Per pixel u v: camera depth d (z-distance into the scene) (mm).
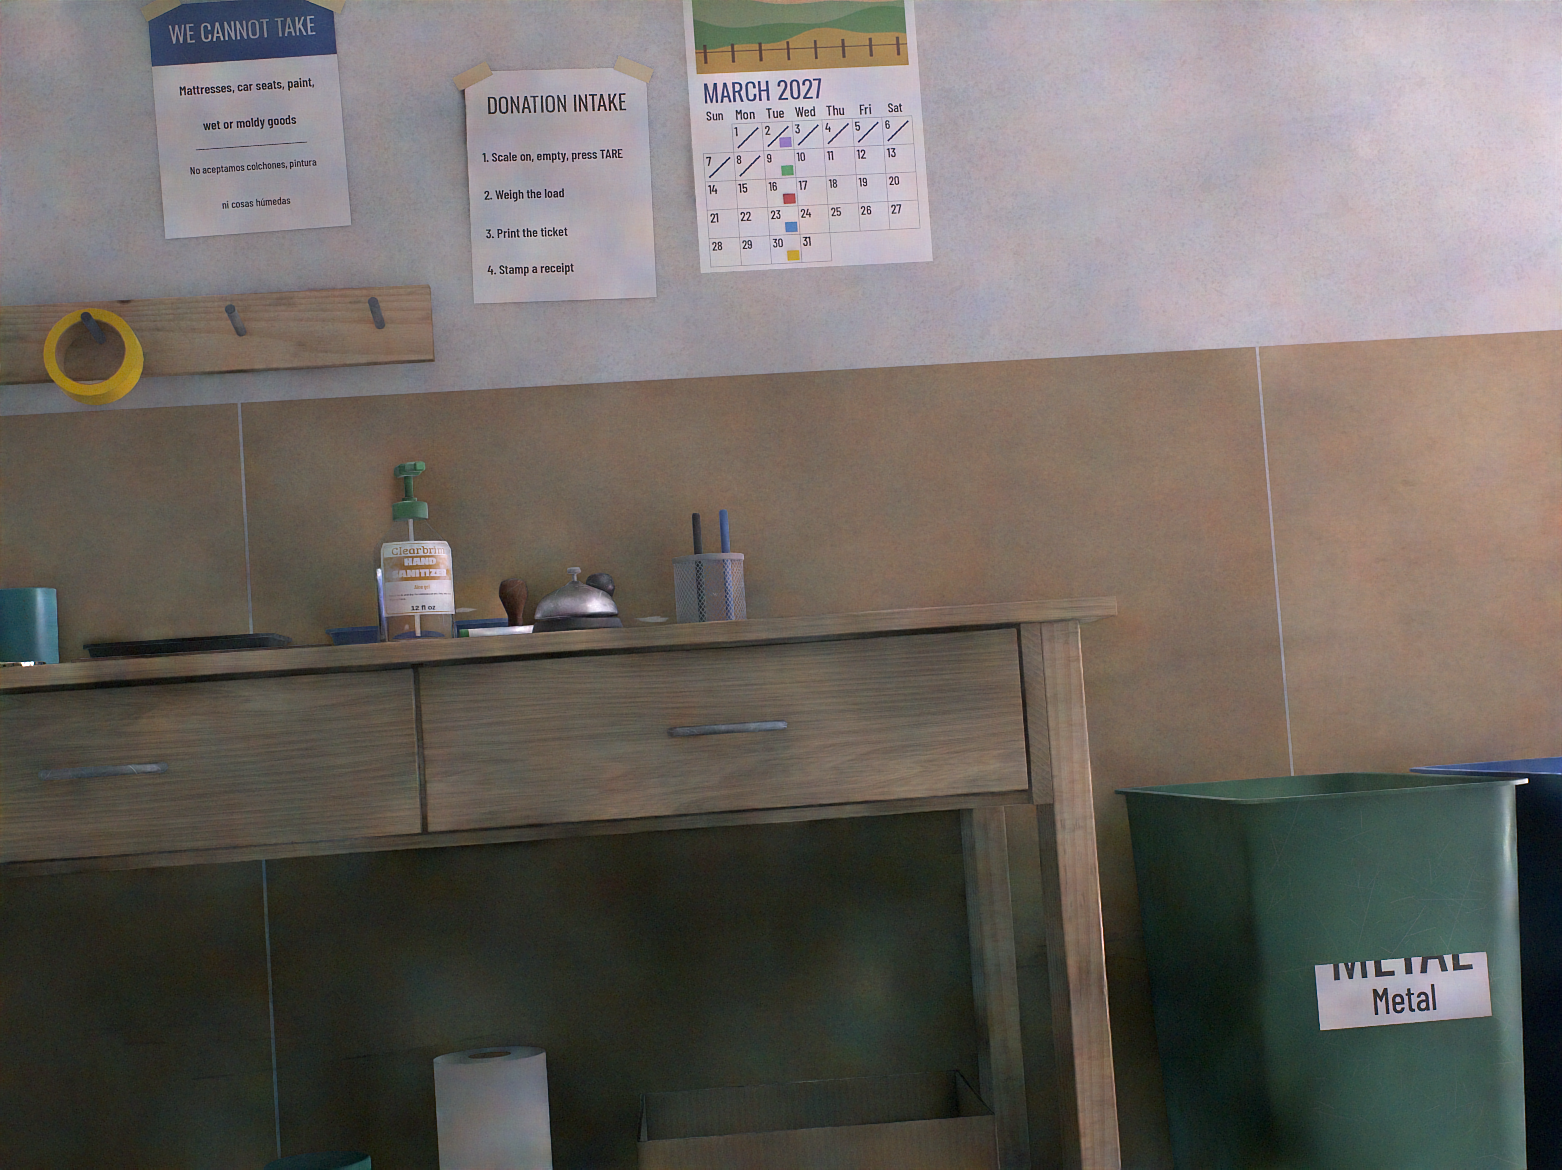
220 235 2643
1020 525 2694
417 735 2079
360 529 2631
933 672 2099
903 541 2681
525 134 2677
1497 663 2728
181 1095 2570
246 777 2042
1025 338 2711
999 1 2738
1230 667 2702
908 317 2701
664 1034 2618
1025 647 2107
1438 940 2157
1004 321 2710
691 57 2699
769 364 2684
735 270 2685
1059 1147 2645
